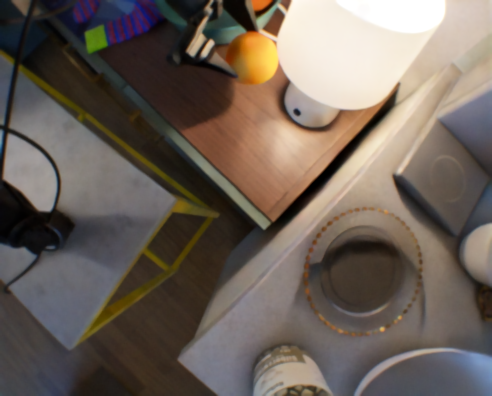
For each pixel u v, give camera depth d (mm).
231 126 424
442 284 279
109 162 391
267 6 373
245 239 1060
